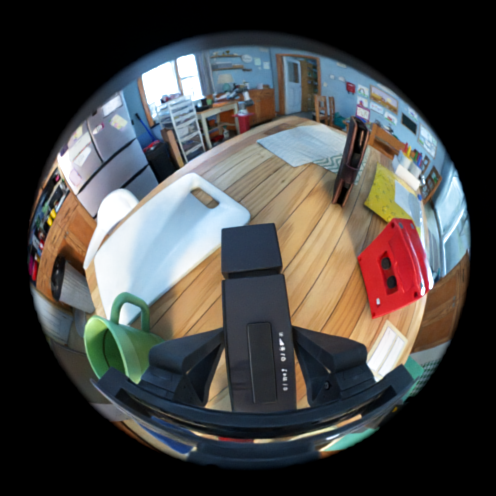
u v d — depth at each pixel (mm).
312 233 227
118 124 678
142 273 206
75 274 836
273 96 2067
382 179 265
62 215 634
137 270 209
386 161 348
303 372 86
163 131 1282
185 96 1093
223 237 150
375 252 156
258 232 150
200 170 324
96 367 65
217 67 1103
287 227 234
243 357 101
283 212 248
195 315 185
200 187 286
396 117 970
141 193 1407
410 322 136
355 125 119
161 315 185
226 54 920
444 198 844
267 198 264
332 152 332
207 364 91
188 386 56
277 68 1638
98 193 945
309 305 181
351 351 55
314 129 408
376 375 112
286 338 106
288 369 94
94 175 821
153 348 61
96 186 884
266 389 86
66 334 716
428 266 91
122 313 177
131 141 965
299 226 234
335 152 331
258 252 141
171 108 1109
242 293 125
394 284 122
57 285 497
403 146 475
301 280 196
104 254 231
